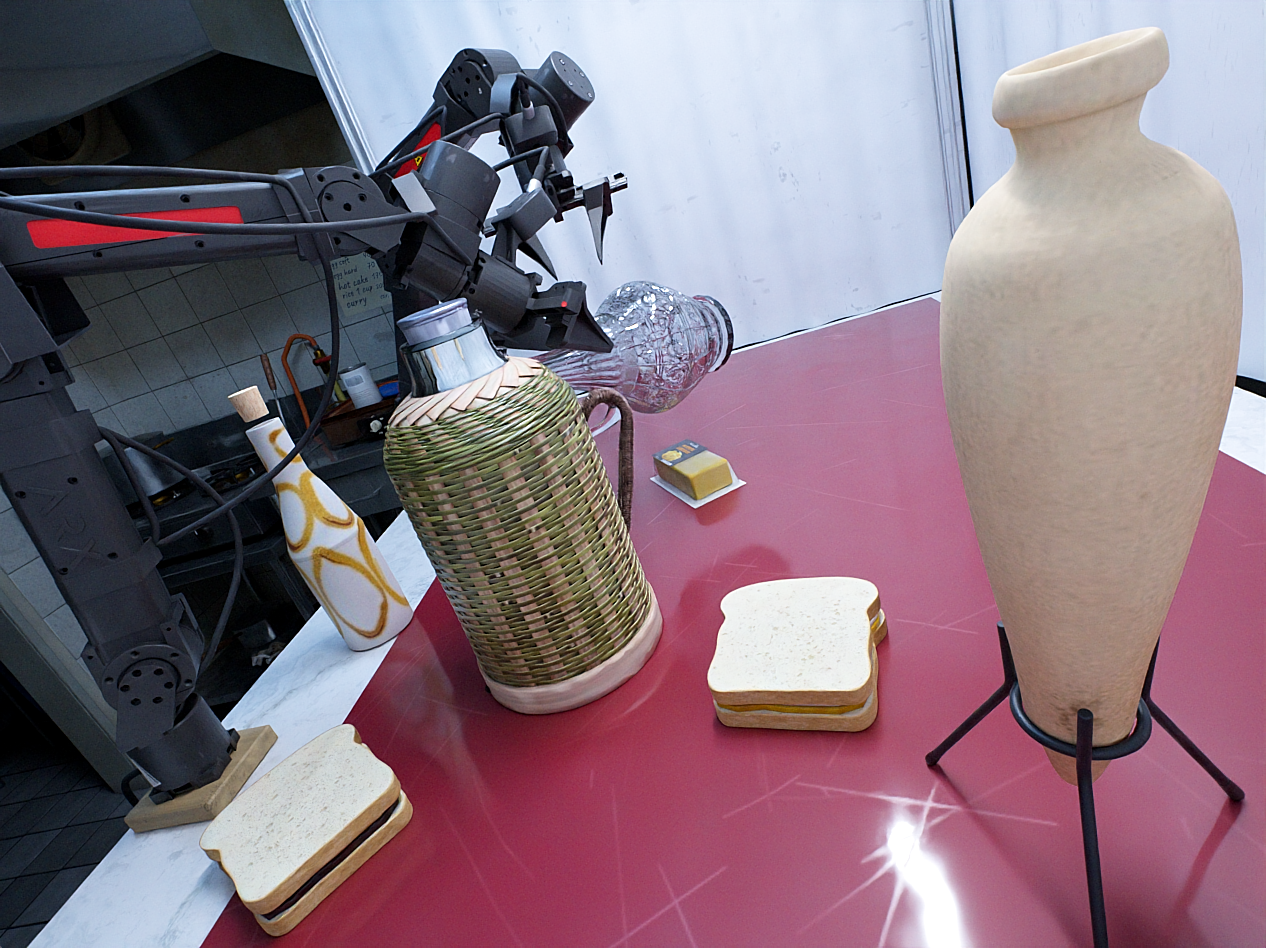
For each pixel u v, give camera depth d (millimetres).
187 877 485
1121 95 151
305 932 410
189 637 547
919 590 512
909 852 338
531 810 439
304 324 2161
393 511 2432
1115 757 252
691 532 707
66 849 1935
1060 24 781
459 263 551
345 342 2175
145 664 504
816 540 619
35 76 1348
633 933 345
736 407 1014
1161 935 277
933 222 1195
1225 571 437
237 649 2369
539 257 722
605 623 507
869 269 1237
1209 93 589
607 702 509
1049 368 172
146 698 507
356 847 440
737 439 899
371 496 1683
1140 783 334
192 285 2136
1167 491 183
